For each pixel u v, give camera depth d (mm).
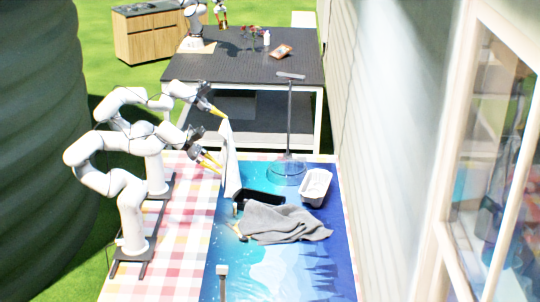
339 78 4842
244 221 2870
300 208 2918
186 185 3199
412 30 1962
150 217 2913
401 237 2034
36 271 3355
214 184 3216
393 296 2102
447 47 1455
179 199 3070
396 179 2172
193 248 2698
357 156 3374
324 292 2449
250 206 2894
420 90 1820
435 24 1660
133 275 2512
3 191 3016
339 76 4859
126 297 2386
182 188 3169
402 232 1988
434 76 1631
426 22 1773
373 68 2876
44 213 3372
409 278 1789
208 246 2713
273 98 5558
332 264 2618
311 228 2786
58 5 3235
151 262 2596
